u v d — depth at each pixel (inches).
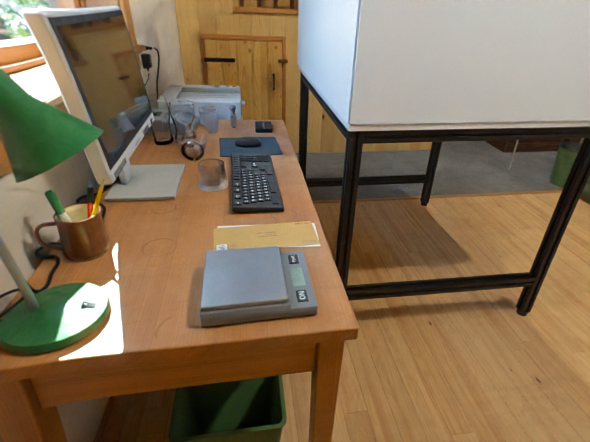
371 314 68.20
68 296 26.20
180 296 28.28
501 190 116.28
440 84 45.23
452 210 103.89
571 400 55.64
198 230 36.16
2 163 27.72
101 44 36.07
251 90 123.64
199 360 26.52
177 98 73.64
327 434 32.54
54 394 25.74
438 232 93.62
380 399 53.94
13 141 18.82
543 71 46.61
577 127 51.98
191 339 24.85
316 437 32.49
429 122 47.34
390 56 42.72
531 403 54.62
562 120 50.34
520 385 56.99
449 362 59.96
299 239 35.31
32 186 32.25
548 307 71.91
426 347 62.33
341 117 49.47
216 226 36.90
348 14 43.53
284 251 33.69
